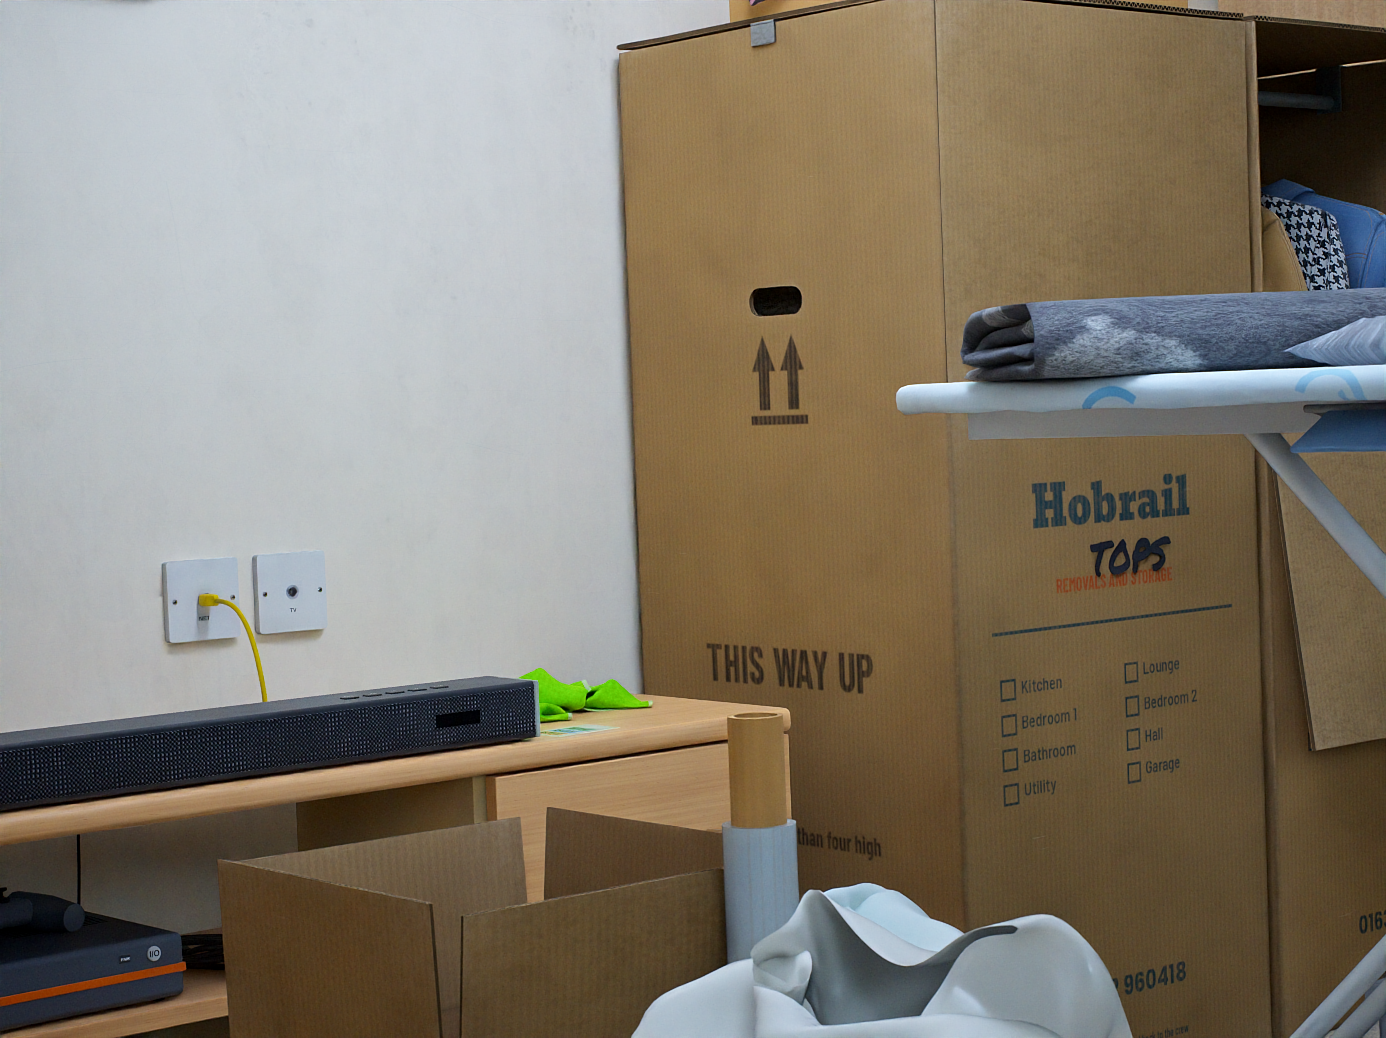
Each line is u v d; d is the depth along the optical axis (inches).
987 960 67.28
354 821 110.48
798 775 119.26
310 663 116.77
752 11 119.45
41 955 93.66
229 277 114.01
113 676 110.70
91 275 109.88
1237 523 122.88
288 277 115.87
